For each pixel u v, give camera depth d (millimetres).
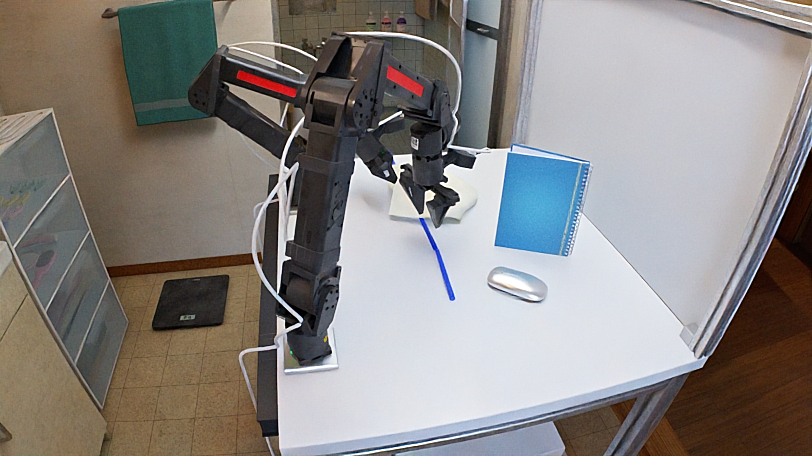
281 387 648
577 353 712
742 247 585
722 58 604
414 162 856
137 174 1772
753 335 1749
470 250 941
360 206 1076
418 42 3741
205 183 1866
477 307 801
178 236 1970
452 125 857
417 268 889
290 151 967
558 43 1081
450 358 704
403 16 3525
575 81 1035
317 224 602
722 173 643
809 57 434
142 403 1444
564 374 677
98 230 1861
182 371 1581
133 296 1901
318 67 581
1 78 1406
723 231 653
